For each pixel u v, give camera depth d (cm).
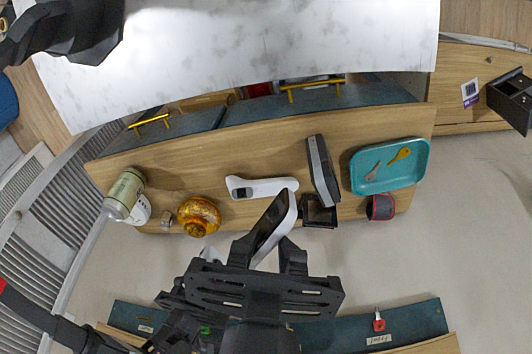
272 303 16.4
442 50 50.3
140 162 43.4
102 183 48.9
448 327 29.0
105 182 48.6
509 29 65.0
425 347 25.1
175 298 29.5
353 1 26.3
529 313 21.2
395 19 27.2
